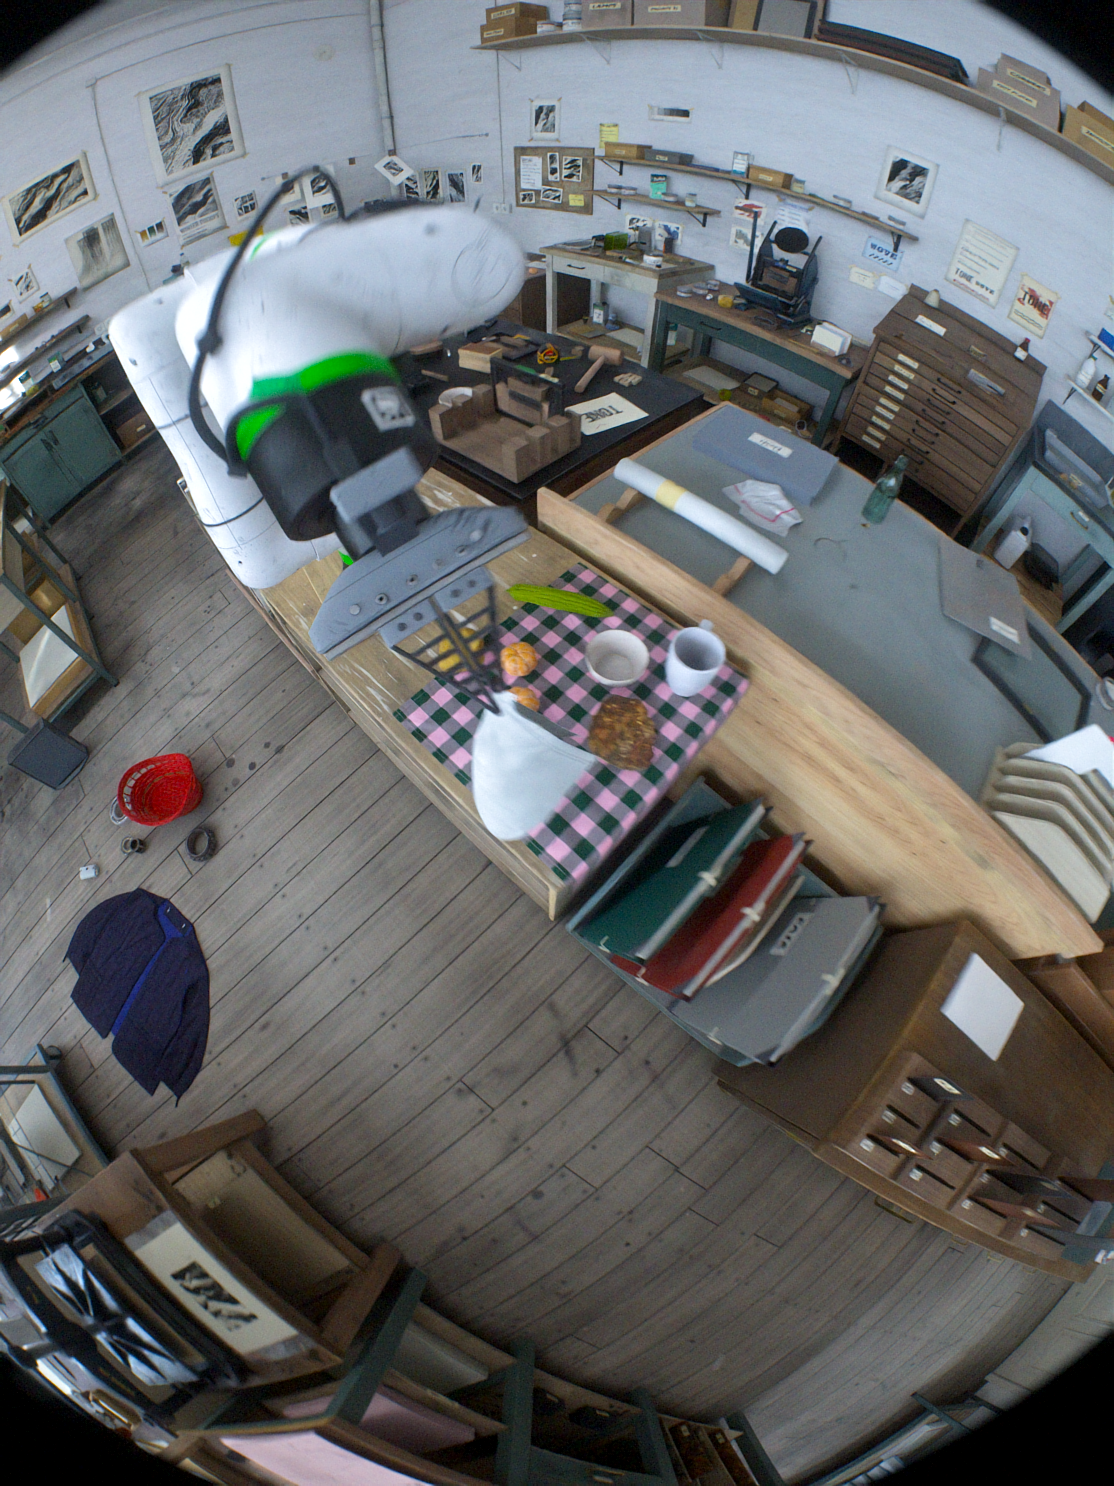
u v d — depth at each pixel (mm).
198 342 183
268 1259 755
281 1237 807
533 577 964
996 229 952
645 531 1021
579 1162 1161
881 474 2110
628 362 1394
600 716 760
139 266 2060
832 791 951
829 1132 621
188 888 1537
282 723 1834
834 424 2463
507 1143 1194
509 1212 1075
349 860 1604
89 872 1506
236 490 606
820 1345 621
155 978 1368
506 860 1247
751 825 1014
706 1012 1111
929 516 2222
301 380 203
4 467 1968
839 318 2030
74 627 1842
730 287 2261
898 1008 770
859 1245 879
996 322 1359
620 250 2248
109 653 2021
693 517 972
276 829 1648
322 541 751
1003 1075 597
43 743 1522
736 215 1886
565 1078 1293
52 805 1656
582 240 2387
